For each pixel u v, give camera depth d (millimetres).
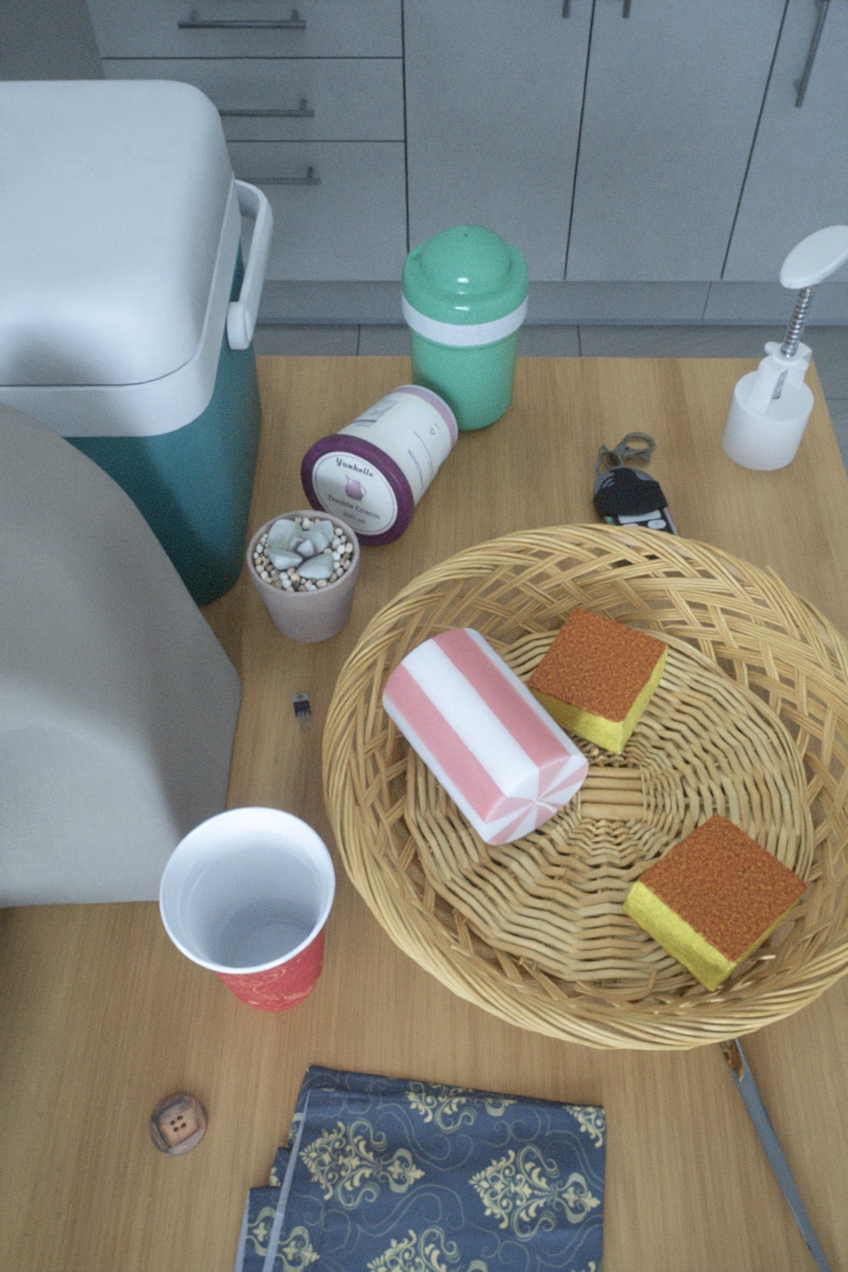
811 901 592
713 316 2292
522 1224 515
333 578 684
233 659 718
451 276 731
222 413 669
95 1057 571
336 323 2325
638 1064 565
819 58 1803
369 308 2295
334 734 601
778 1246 516
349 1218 518
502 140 1927
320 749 678
